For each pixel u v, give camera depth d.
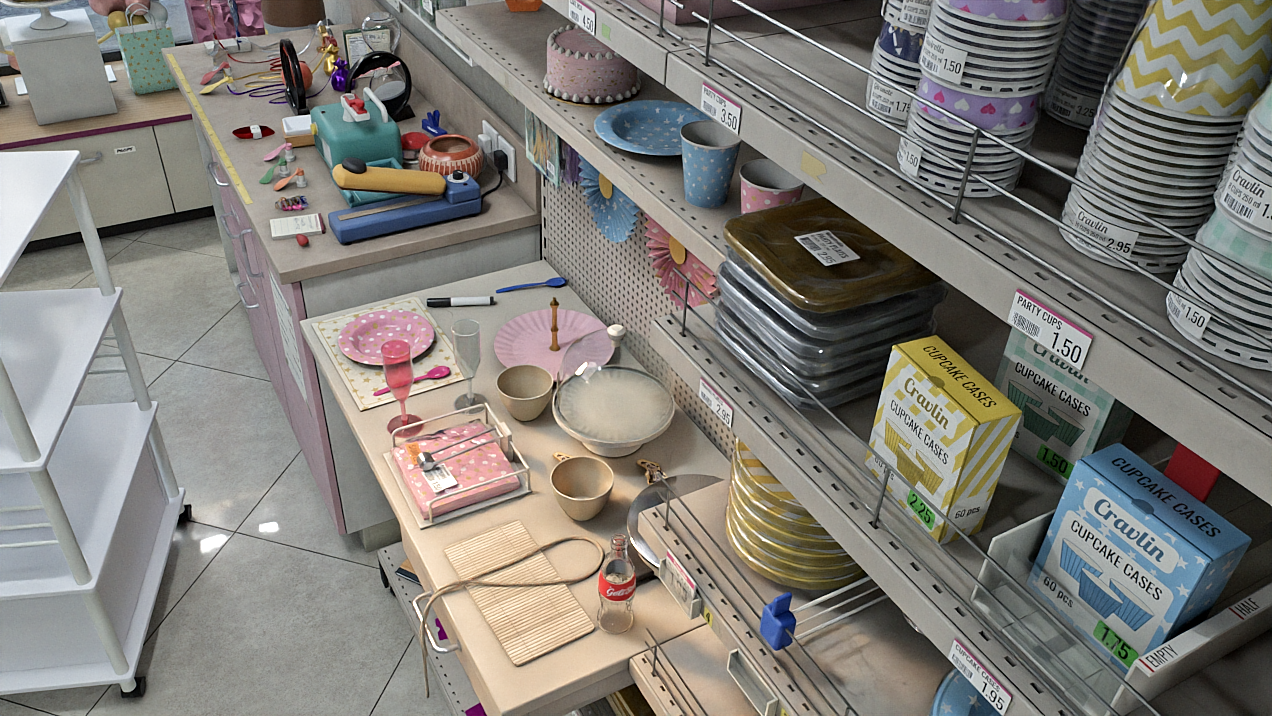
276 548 2.694
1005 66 0.638
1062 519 0.737
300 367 2.386
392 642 2.468
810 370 0.913
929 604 0.775
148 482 2.533
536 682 1.372
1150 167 0.587
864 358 0.929
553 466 1.710
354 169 2.132
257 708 2.313
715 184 1.238
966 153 0.679
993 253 0.636
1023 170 0.730
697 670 1.396
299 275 2.136
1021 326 0.617
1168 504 0.678
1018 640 0.746
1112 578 0.711
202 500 2.824
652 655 1.413
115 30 3.773
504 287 2.140
